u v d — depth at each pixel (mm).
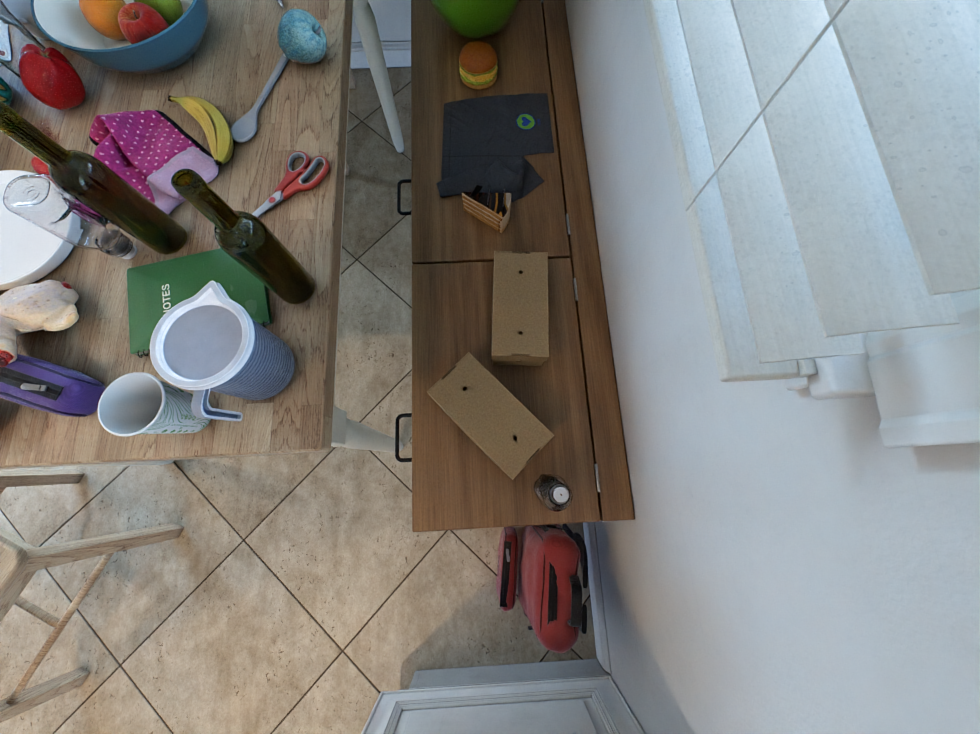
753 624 481
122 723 1128
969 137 180
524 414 805
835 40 264
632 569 886
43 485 1287
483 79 1108
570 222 1030
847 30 206
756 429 459
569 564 889
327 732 1128
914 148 184
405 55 1695
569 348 943
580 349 944
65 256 651
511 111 1115
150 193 684
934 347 258
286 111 739
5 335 566
